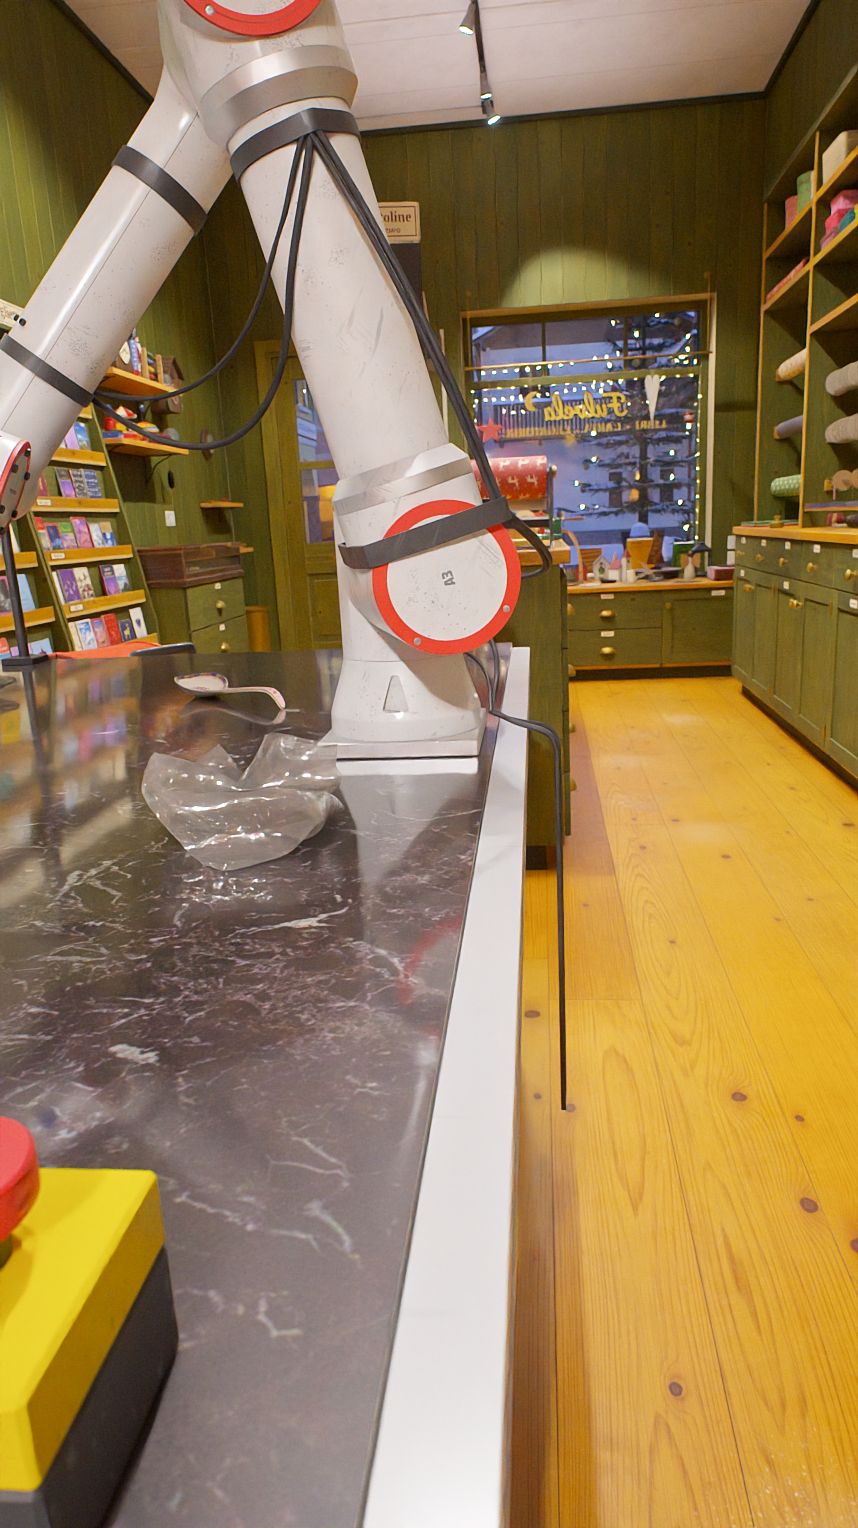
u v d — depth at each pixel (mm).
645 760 3975
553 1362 1170
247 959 484
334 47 641
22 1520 186
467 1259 284
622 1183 1476
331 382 701
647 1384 1134
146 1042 410
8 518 750
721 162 5737
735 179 5752
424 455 712
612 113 5720
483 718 968
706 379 6234
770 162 5593
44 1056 403
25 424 782
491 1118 351
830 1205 1407
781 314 4818
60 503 3845
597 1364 1164
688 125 5706
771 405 4929
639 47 4997
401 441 708
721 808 3290
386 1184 314
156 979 467
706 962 2180
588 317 6215
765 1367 1148
